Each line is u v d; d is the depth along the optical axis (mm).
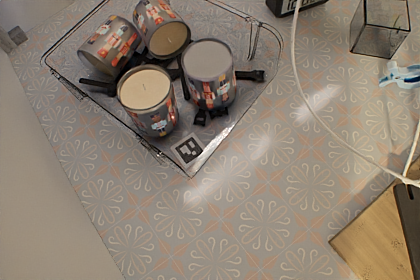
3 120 377
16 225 254
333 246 395
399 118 467
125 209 454
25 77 581
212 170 465
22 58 603
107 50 476
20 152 366
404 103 477
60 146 508
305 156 459
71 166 491
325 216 421
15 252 227
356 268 374
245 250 414
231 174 459
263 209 434
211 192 452
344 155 453
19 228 255
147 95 420
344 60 520
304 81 511
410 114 468
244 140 479
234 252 415
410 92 483
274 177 451
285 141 471
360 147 455
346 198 427
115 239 437
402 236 382
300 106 493
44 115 538
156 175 470
